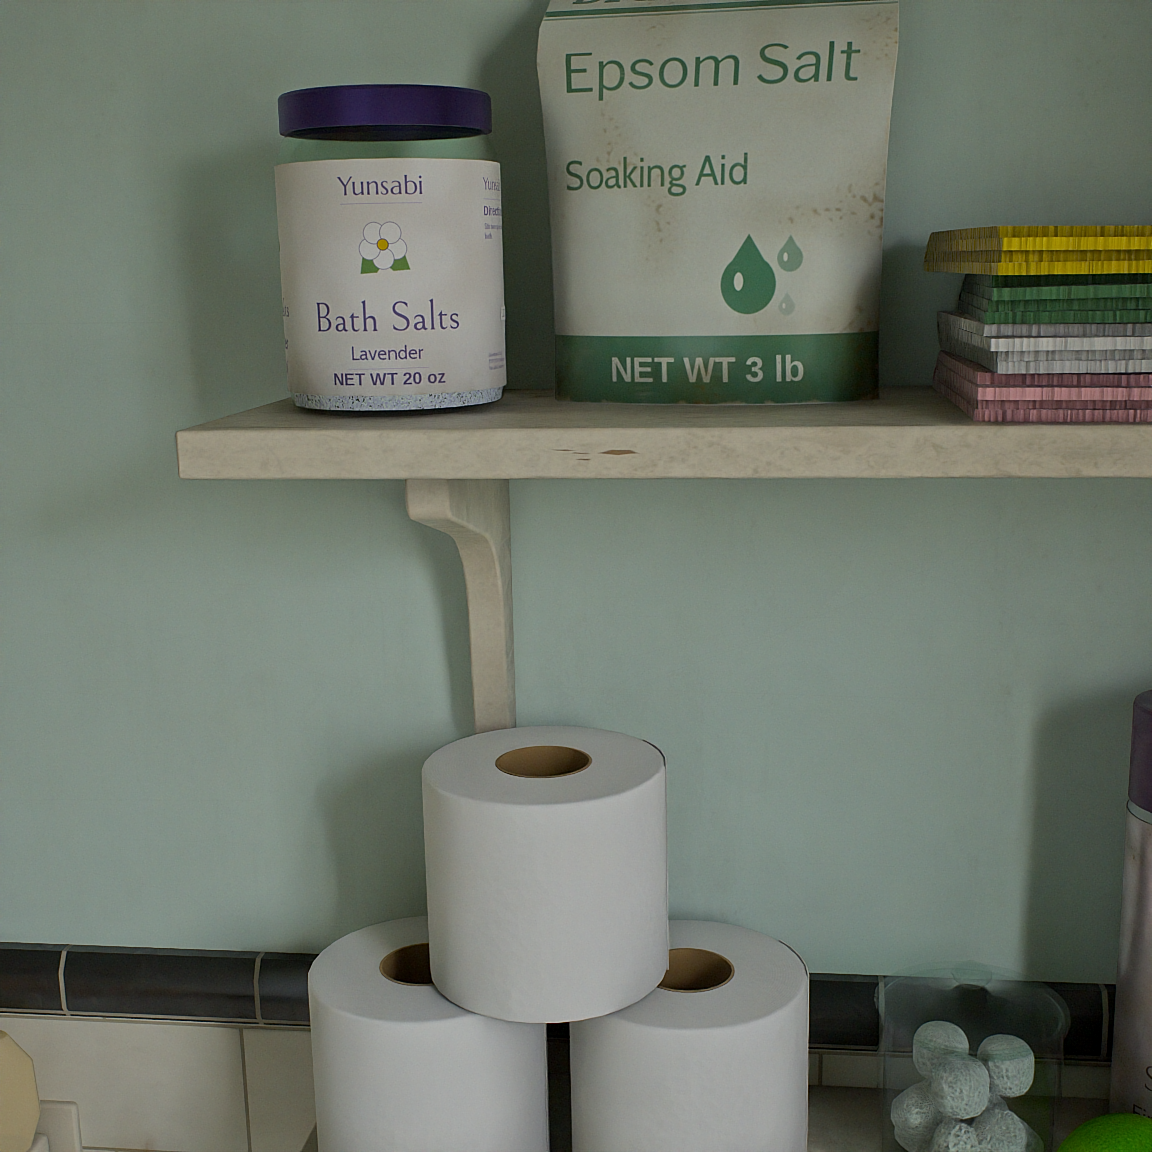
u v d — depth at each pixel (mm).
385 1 690
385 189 578
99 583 766
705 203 609
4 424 755
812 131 604
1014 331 541
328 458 562
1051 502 700
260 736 773
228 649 765
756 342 611
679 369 620
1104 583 705
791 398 618
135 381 742
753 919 761
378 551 745
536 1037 686
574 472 552
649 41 626
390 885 782
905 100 671
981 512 705
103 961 800
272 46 700
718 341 613
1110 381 538
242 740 775
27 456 757
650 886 654
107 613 769
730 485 717
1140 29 654
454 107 587
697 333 614
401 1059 649
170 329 734
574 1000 639
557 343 647
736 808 750
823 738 737
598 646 741
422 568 744
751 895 758
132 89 712
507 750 689
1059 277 539
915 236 683
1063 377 541
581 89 628
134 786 788
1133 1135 629
